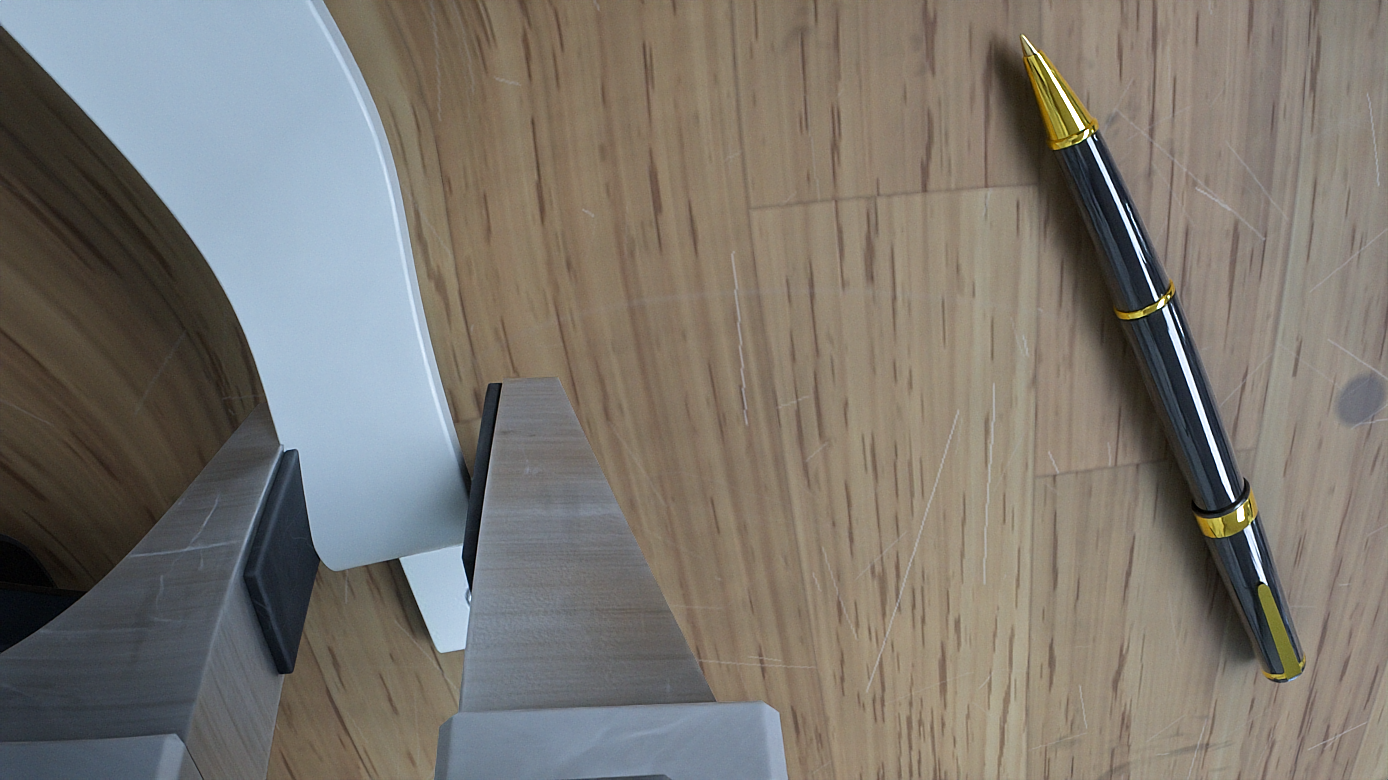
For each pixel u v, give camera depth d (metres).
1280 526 0.198
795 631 0.186
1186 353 0.159
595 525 0.110
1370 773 0.256
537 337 0.142
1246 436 0.183
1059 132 0.135
